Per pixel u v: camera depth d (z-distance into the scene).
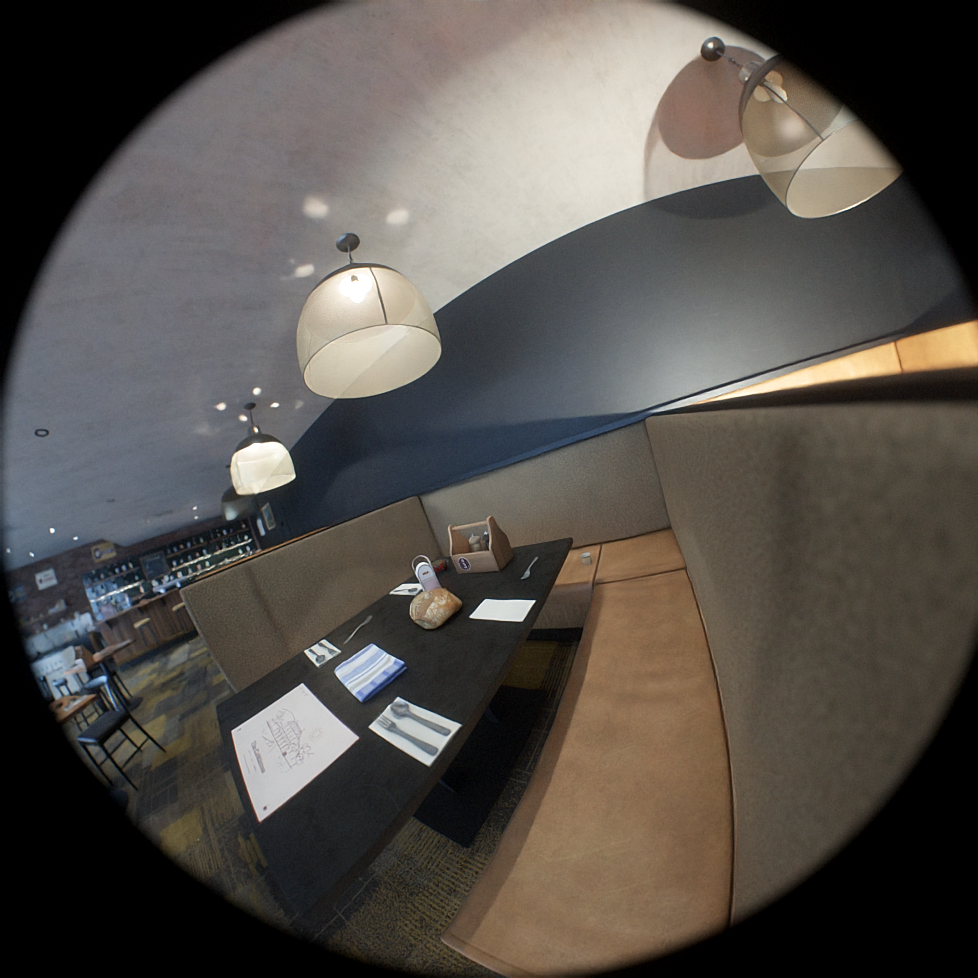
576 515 1.712
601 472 1.583
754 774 0.132
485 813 0.514
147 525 2.681
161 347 0.721
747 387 1.097
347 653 0.731
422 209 0.934
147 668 1.452
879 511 0.053
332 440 2.952
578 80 0.324
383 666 0.608
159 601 2.421
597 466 1.588
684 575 0.991
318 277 1.083
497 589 0.953
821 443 0.099
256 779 0.205
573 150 0.710
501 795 0.589
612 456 1.535
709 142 0.519
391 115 0.392
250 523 6.246
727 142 0.475
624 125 0.535
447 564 1.444
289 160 0.392
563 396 1.693
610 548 1.577
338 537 1.537
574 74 0.297
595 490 1.623
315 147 0.397
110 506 1.346
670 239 1.119
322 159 0.461
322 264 1.010
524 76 0.315
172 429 1.374
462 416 2.058
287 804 0.174
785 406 0.176
